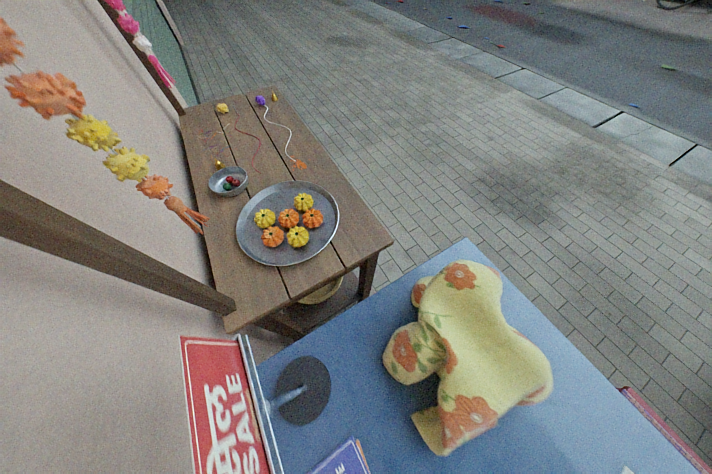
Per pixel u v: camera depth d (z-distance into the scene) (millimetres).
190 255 492
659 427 697
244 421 186
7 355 161
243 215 554
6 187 153
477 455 359
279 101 883
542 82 2627
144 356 267
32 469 148
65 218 184
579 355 437
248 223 552
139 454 213
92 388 201
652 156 1884
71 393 186
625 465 352
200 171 659
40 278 202
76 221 192
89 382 201
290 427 378
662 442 367
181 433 267
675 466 352
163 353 296
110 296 261
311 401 387
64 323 204
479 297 377
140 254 249
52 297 204
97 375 210
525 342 353
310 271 483
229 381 193
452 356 335
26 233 164
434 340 358
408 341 379
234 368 209
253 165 673
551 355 437
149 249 367
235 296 453
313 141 739
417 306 478
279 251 509
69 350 198
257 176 647
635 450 362
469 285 387
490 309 366
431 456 358
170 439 250
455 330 373
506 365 347
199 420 145
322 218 549
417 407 393
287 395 291
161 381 274
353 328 464
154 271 258
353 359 433
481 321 369
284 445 366
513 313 481
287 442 368
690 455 662
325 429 376
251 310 438
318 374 408
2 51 163
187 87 2140
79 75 405
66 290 218
